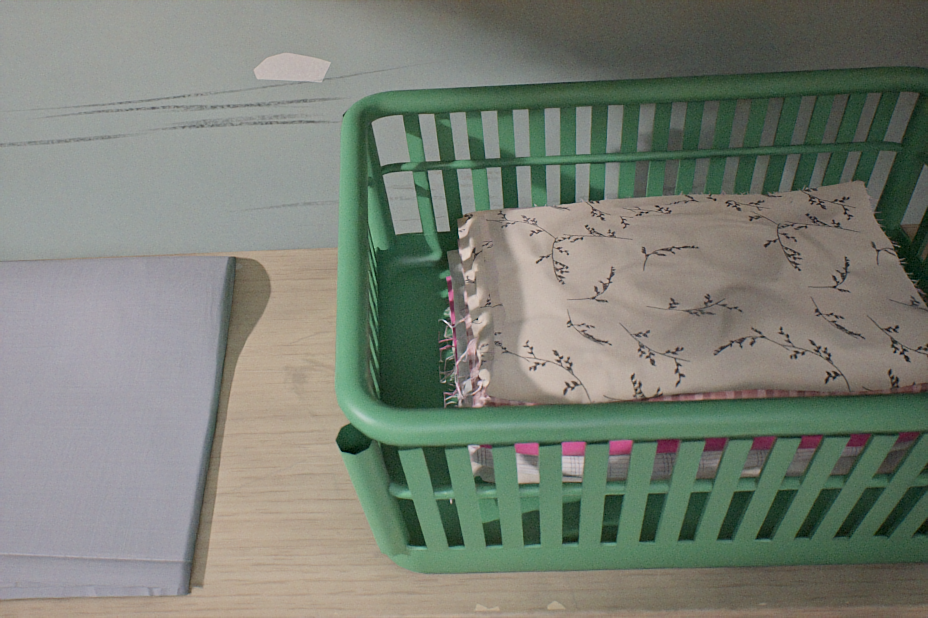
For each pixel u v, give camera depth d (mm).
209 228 673
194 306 550
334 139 629
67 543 450
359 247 435
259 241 679
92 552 446
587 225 489
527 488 385
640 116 616
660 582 423
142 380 522
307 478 475
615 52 590
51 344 544
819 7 571
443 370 517
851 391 413
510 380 418
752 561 419
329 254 597
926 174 637
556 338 428
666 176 642
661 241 475
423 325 543
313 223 669
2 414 513
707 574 424
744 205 492
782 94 517
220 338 540
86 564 441
